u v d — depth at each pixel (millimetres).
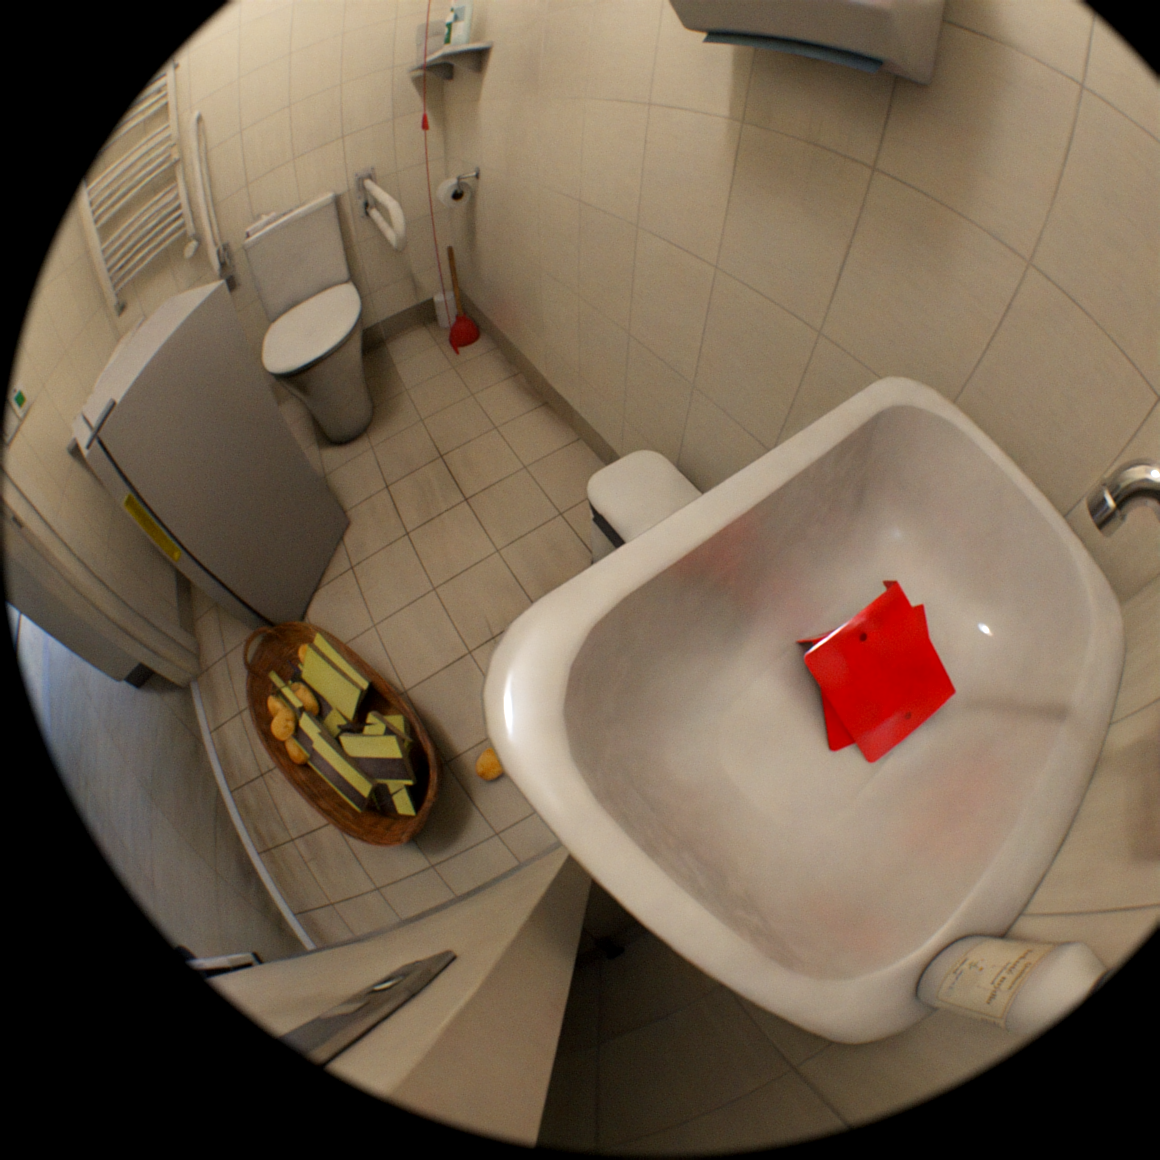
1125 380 233
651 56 442
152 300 588
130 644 440
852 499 431
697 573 294
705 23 274
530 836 753
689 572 286
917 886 183
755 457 803
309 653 734
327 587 1016
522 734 200
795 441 334
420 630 1000
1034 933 78
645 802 251
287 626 761
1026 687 292
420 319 1722
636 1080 105
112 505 469
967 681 361
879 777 310
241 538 683
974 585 402
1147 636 211
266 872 451
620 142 619
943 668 328
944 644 390
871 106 301
